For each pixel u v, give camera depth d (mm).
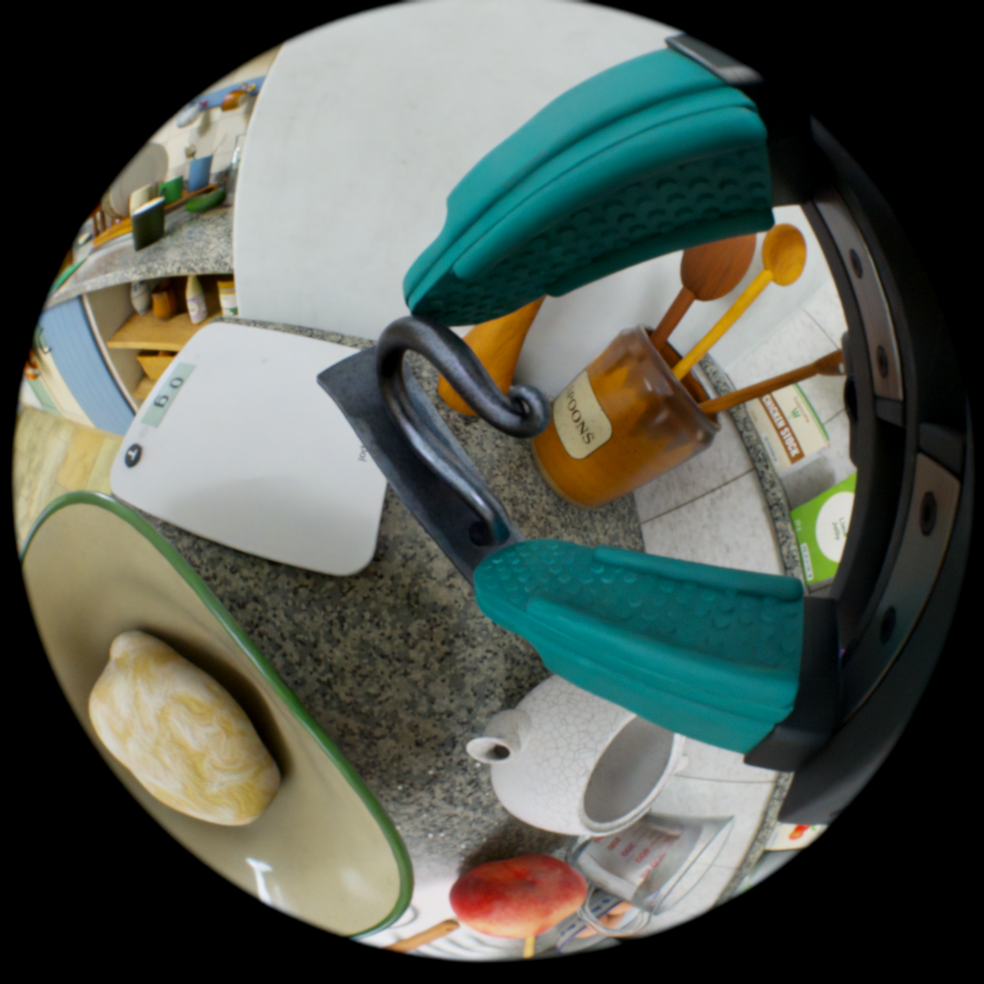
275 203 96
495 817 95
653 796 72
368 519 148
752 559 163
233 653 66
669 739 107
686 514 236
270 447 134
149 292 210
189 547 96
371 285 191
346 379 76
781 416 164
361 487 154
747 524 175
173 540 90
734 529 186
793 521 145
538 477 246
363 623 136
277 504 125
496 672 156
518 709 125
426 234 158
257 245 122
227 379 131
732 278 86
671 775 81
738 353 242
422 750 111
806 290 127
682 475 248
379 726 109
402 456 82
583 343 261
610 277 191
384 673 127
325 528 134
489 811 97
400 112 61
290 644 110
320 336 204
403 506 180
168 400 99
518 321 167
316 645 117
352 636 130
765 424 181
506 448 244
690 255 102
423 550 173
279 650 105
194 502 96
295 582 127
